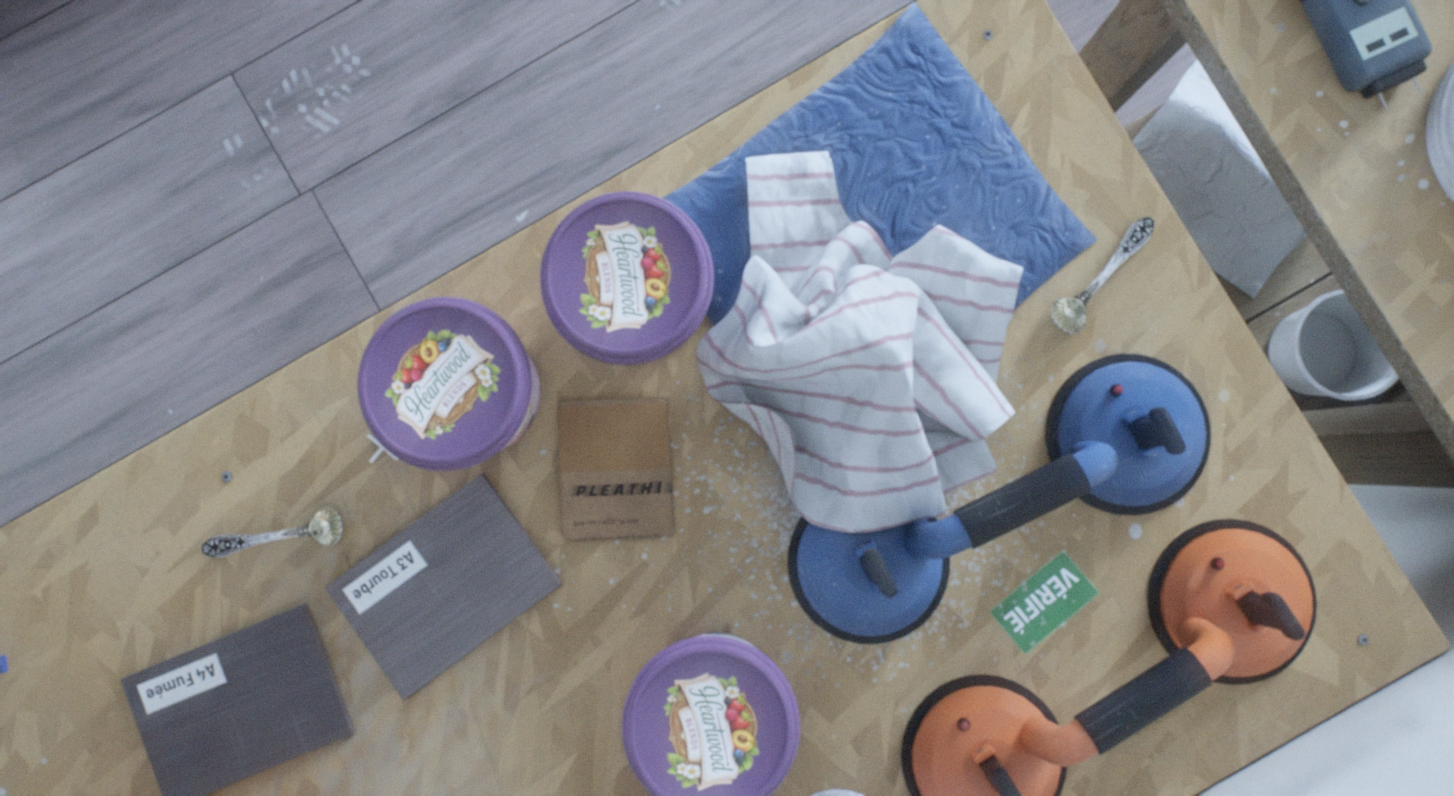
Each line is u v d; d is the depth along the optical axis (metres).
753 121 0.942
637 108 1.800
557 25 1.811
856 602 0.889
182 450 0.933
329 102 1.809
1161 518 0.916
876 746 0.909
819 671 0.913
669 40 1.806
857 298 0.827
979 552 0.917
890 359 0.819
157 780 0.908
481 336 0.822
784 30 1.804
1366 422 1.170
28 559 0.930
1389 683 0.911
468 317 0.824
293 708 0.910
